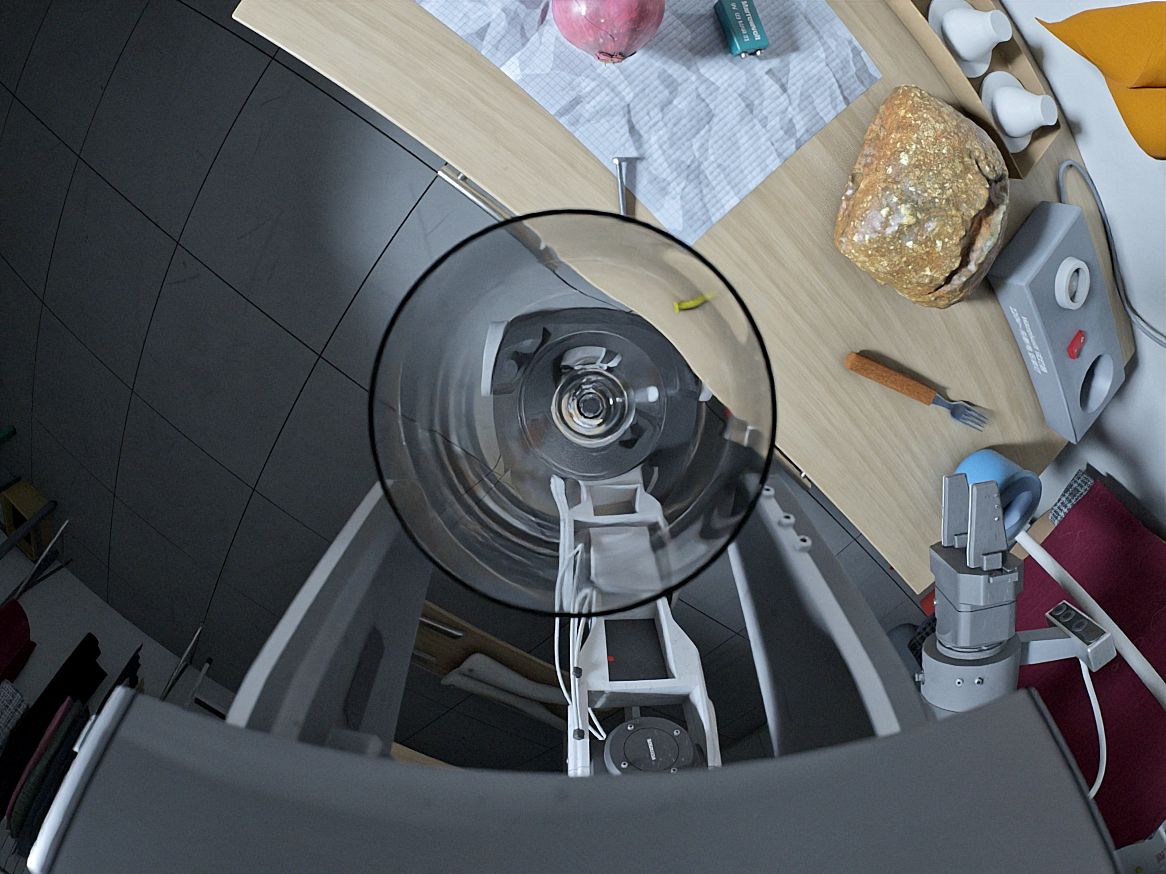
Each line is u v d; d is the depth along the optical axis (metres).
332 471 1.406
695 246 0.351
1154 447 0.443
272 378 1.261
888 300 0.369
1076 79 0.224
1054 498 1.018
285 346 1.221
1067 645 0.240
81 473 1.390
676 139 0.314
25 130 0.767
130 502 1.455
